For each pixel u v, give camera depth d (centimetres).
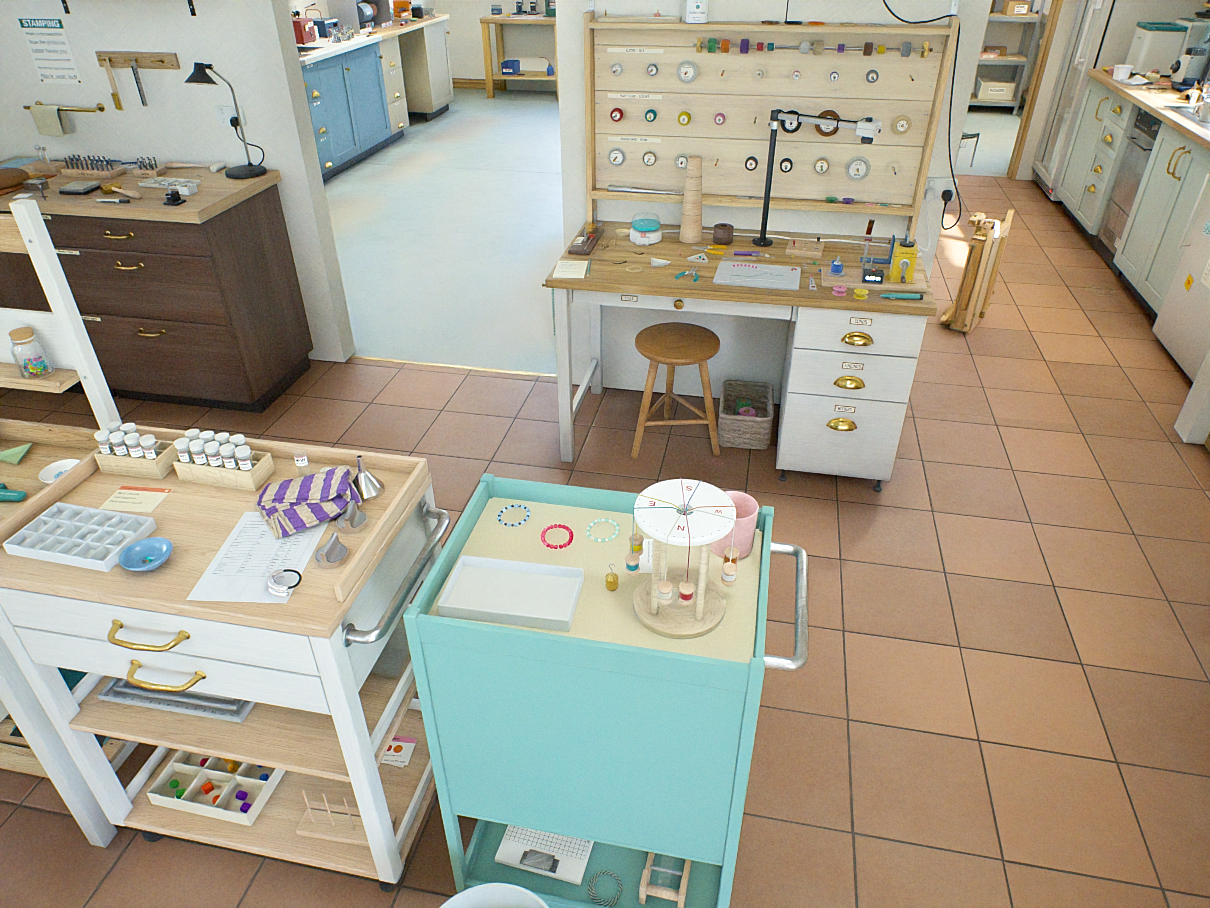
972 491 304.2
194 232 304.6
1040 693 226.6
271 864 187.7
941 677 231.5
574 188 324.7
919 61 274.9
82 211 306.3
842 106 287.1
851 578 265.6
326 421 348.6
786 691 227.8
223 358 334.3
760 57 283.9
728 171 306.9
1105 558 272.7
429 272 488.9
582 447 331.0
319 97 617.9
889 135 289.1
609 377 368.4
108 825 191.1
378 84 706.2
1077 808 197.9
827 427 289.2
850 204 300.0
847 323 266.9
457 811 154.6
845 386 276.4
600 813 145.4
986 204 590.6
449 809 154.0
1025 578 265.0
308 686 139.6
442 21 818.3
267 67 323.3
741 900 180.2
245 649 137.5
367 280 479.2
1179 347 377.1
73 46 334.8
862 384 276.6
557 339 292.9
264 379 351.8
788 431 293.3
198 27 320.2
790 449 297.1
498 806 150.8
